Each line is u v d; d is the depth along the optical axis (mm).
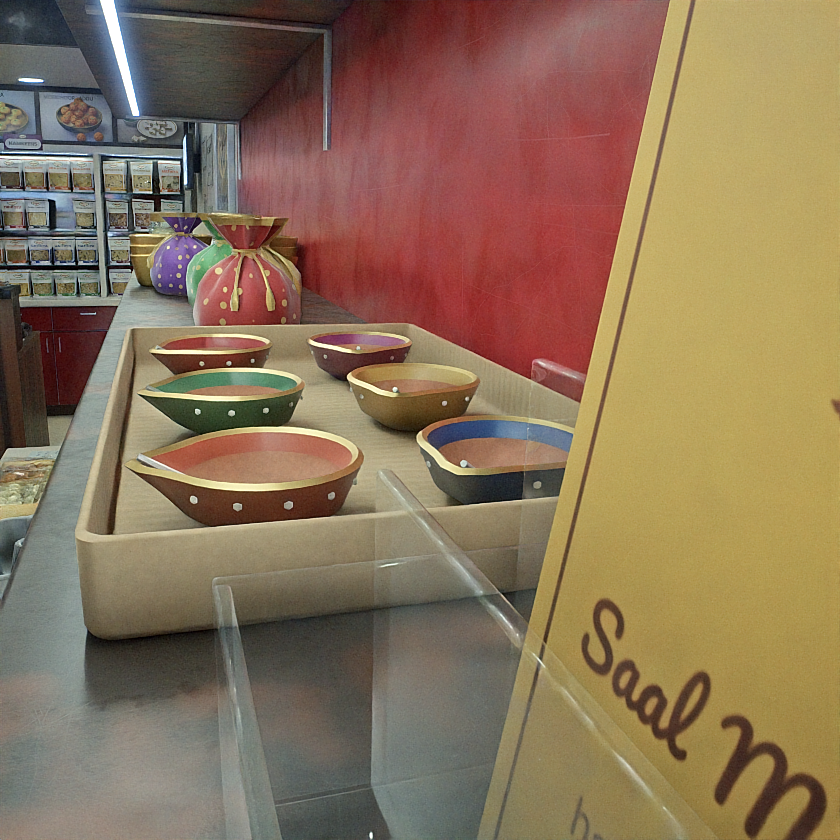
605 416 105
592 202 372
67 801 143
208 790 148
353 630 209
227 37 960
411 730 169
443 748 163
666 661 88
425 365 425
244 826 140
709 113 91
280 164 1303
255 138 1617
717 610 82
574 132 384
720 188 88
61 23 3730
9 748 157
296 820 142
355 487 306
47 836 135
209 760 157
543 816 109
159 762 155
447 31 540
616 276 106
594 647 102
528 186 435
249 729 167
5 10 3640
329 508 251
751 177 83
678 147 96
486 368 438
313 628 209
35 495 1636
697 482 87
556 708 109
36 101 5136
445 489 278
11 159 5239
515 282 458
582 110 375
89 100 5248
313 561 207
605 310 108
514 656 199
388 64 680
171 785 149
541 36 410
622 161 345
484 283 502
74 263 5598
